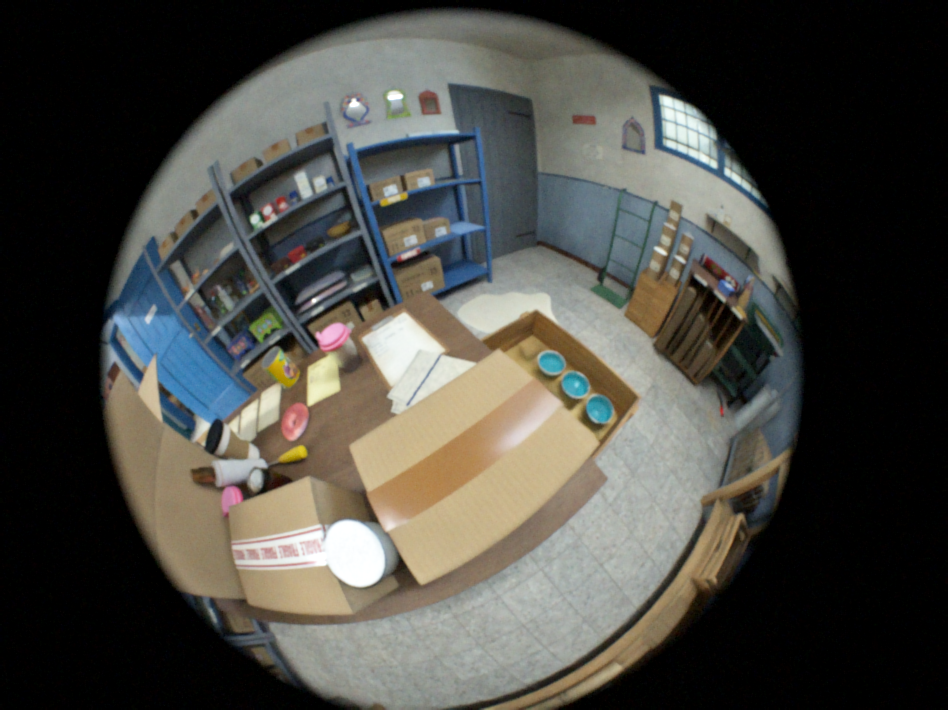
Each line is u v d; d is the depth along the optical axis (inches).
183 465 5.30
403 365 18.91
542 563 26.77
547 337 43.81
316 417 16.86
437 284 72.60
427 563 5.63
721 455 22.50
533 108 42.58
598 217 64.42
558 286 77.72
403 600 7.48
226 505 7.25
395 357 19.69
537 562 27.16
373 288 77.21
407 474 7.98
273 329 53.69
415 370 17.97
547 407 8.89
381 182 42.30
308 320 58.63
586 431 7.85
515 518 6.35
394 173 50.81
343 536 6.01
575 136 43.23
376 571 5.11
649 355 50.42
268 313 47.41
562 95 28.38
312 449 14.87
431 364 18.20
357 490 12.57
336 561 5.27
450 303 78.55
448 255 84.66
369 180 48.73
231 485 8.92
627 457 35.43
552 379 40.26
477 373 10.67
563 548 27.71
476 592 25.06
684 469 27.32
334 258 61.01
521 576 25.90
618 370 49.84
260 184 27.70
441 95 32.20
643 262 57.15
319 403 17.82
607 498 31.48
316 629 15.16
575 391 37.42
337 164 39.23
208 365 45.12
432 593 7.82
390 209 59.71
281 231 43.81
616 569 20.52
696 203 20.78
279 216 31.34
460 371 17.34
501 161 61.90
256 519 6.37
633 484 31.19
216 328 34.78
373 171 47.04
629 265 64.39
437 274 69.78
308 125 23.71
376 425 15.71
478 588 25.61
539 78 25.58
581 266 87.50
